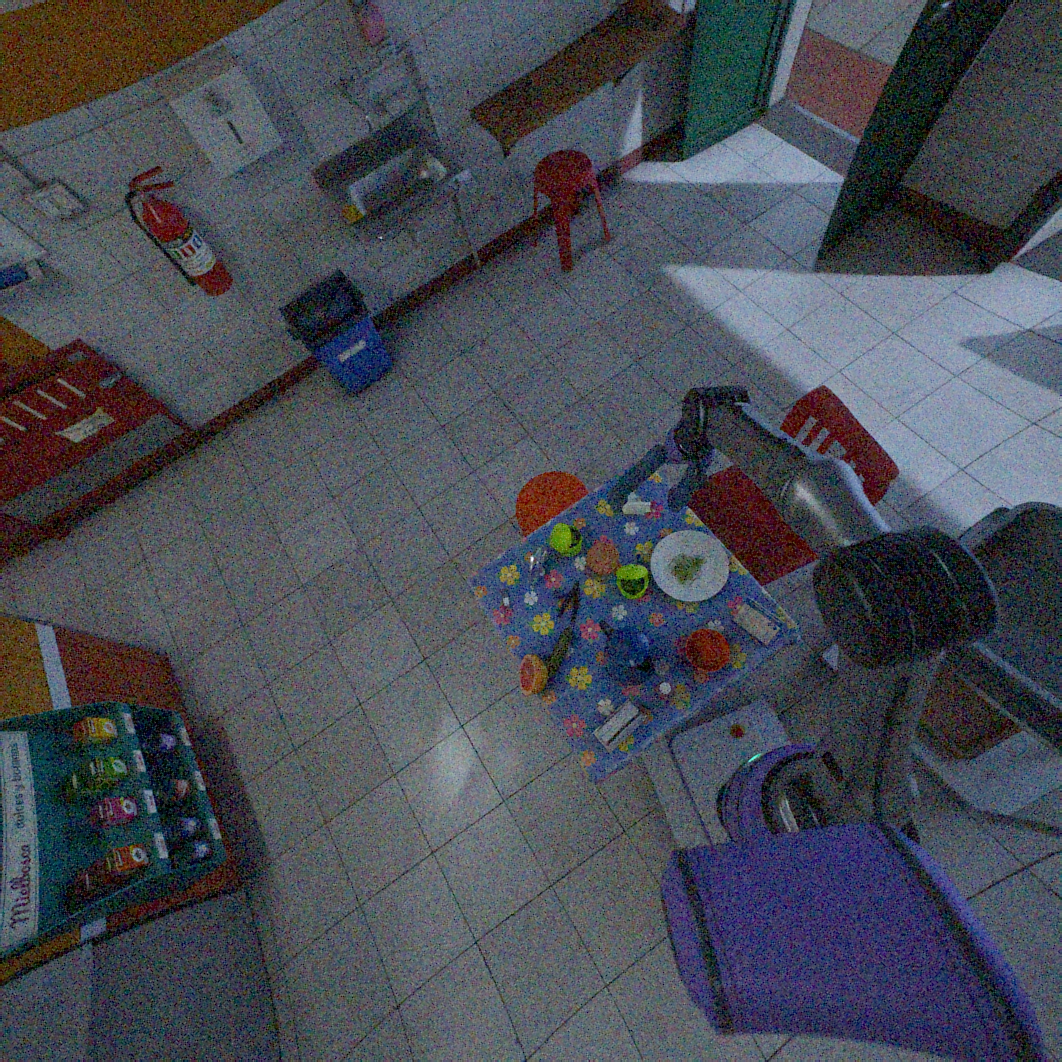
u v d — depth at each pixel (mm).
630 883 2123
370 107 2536
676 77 3271
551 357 3114
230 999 2052
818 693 2252
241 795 2507
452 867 2250
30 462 2810
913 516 2446
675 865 578
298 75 2329
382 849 2321
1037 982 1909
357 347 3006
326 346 2890
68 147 2173
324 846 2365
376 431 3135
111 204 2316
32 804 1830
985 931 518
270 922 2297
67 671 2215
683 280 3151
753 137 3467
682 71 3266
